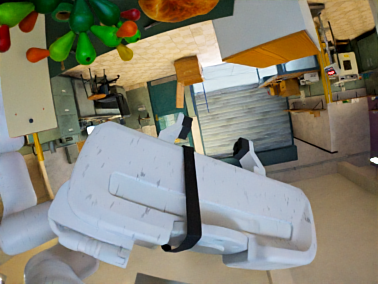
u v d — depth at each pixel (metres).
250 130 4.392
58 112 2.467
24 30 0.209
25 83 0.305
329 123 2.469
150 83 4.780
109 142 0.123
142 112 4.933
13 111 0.293
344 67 3.390
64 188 0.106
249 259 0.104
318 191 3.645
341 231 2.266
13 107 0.293
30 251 3.151
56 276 0.179
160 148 0.134
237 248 0.109
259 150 4.423
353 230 2.174
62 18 0.376
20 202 0.327
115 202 0.100
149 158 0.126
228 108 4.417
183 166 0.132
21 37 0.293
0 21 0.159
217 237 0.094
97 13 0.284
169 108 4.801
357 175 3.300
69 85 2.751
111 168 0.112
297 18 0.868
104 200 0.099
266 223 0.127
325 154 4.185
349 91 3.819
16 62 0.291
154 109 4.865
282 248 0.104
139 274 0.089
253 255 0.104
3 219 0.275
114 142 0.124
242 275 2.119
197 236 0.091
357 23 2.295
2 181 0.330
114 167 0.114
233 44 1.210
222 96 4.406
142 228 0.097
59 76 2.549
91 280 2.363
